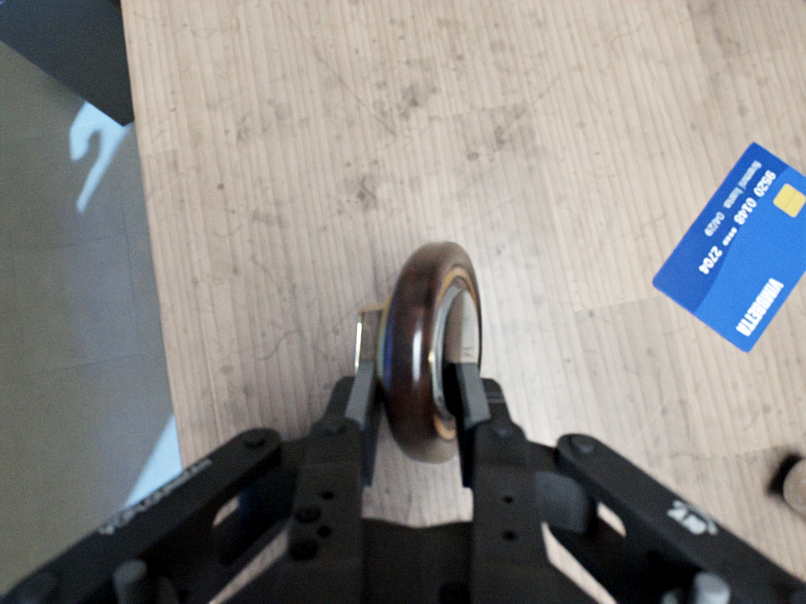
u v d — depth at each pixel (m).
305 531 0.081
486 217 0.229
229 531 0.113
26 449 1.154
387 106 0.235
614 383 0.220
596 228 0.226
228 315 0.229
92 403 1.158
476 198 0.229
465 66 0.235
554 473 0.111
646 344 0.221
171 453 1.140
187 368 0.228
